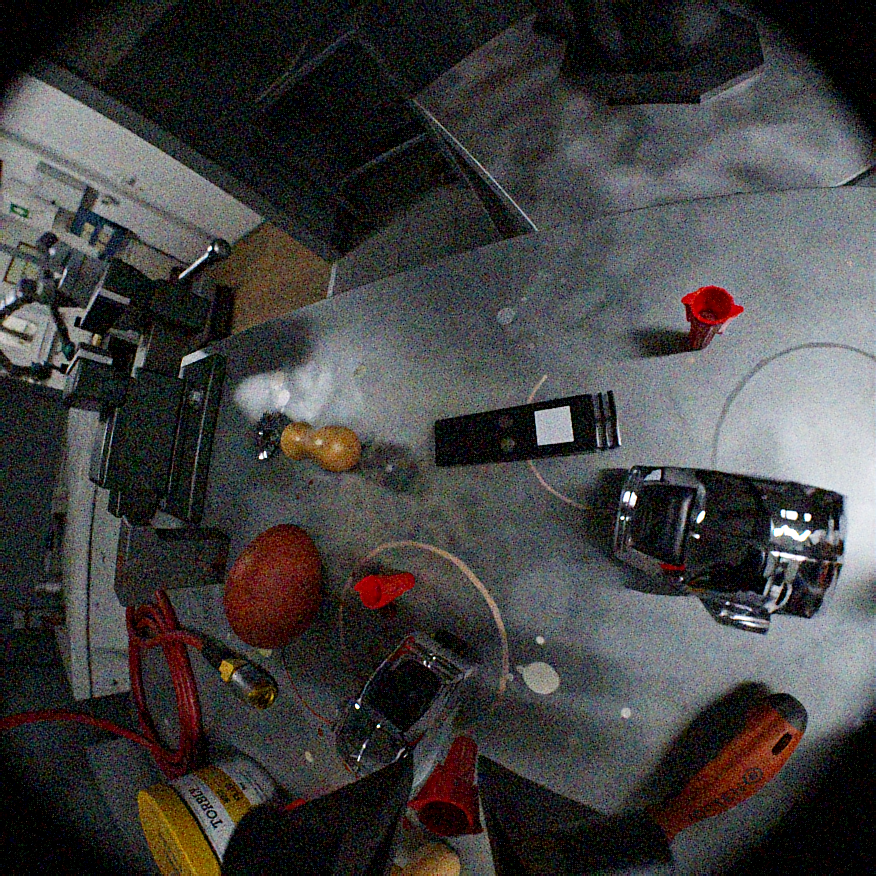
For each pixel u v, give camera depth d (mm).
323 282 1830
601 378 149
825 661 79
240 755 230
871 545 78
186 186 2039
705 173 198
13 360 2137
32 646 530
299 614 178
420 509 187
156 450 311
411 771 91
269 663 232
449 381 193
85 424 464
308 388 261
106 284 254
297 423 228
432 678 135
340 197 1504
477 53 361
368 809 59
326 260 1806
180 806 155
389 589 156
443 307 205
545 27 296
